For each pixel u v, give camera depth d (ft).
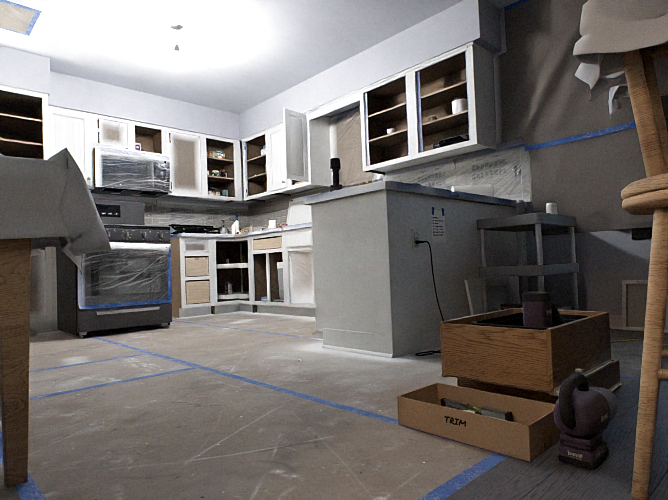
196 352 9.093
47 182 3.450
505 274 8.807
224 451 4.030
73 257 3.651
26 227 3.354
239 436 4.382
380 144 14.515
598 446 3.534
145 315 12.851
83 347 10.297
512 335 4.455
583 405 3.429
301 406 5.261
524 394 4.675
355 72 14.323
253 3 11.337
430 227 8.751
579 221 10.622
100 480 3.551
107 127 15.809
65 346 10.550
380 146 14.759
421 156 12.629
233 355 8.616
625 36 3.011
